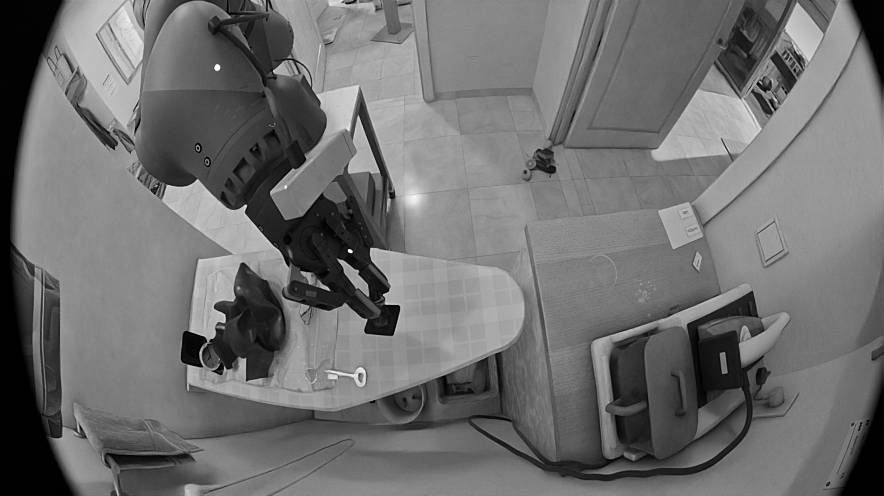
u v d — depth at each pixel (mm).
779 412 166
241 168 183
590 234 572
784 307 289
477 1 1324
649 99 1365
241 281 461
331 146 211
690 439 259
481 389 1204
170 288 486
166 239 485
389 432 976
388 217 1616
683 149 1824
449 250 1532
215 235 1609
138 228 375
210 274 551
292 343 495
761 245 366
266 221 211
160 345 408
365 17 2617
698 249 549
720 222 516
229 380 452
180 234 546
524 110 1925
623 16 918
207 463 330
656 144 1748
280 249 228
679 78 1184
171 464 185
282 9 1239
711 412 282
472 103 1955
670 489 215
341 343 498
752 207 396
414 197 1662
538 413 575
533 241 569
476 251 1527
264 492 315
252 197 199
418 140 1828
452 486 447
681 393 275
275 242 223
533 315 598
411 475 517
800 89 174
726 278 498
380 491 423
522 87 1927
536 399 593
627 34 1008
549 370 484
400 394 1252
